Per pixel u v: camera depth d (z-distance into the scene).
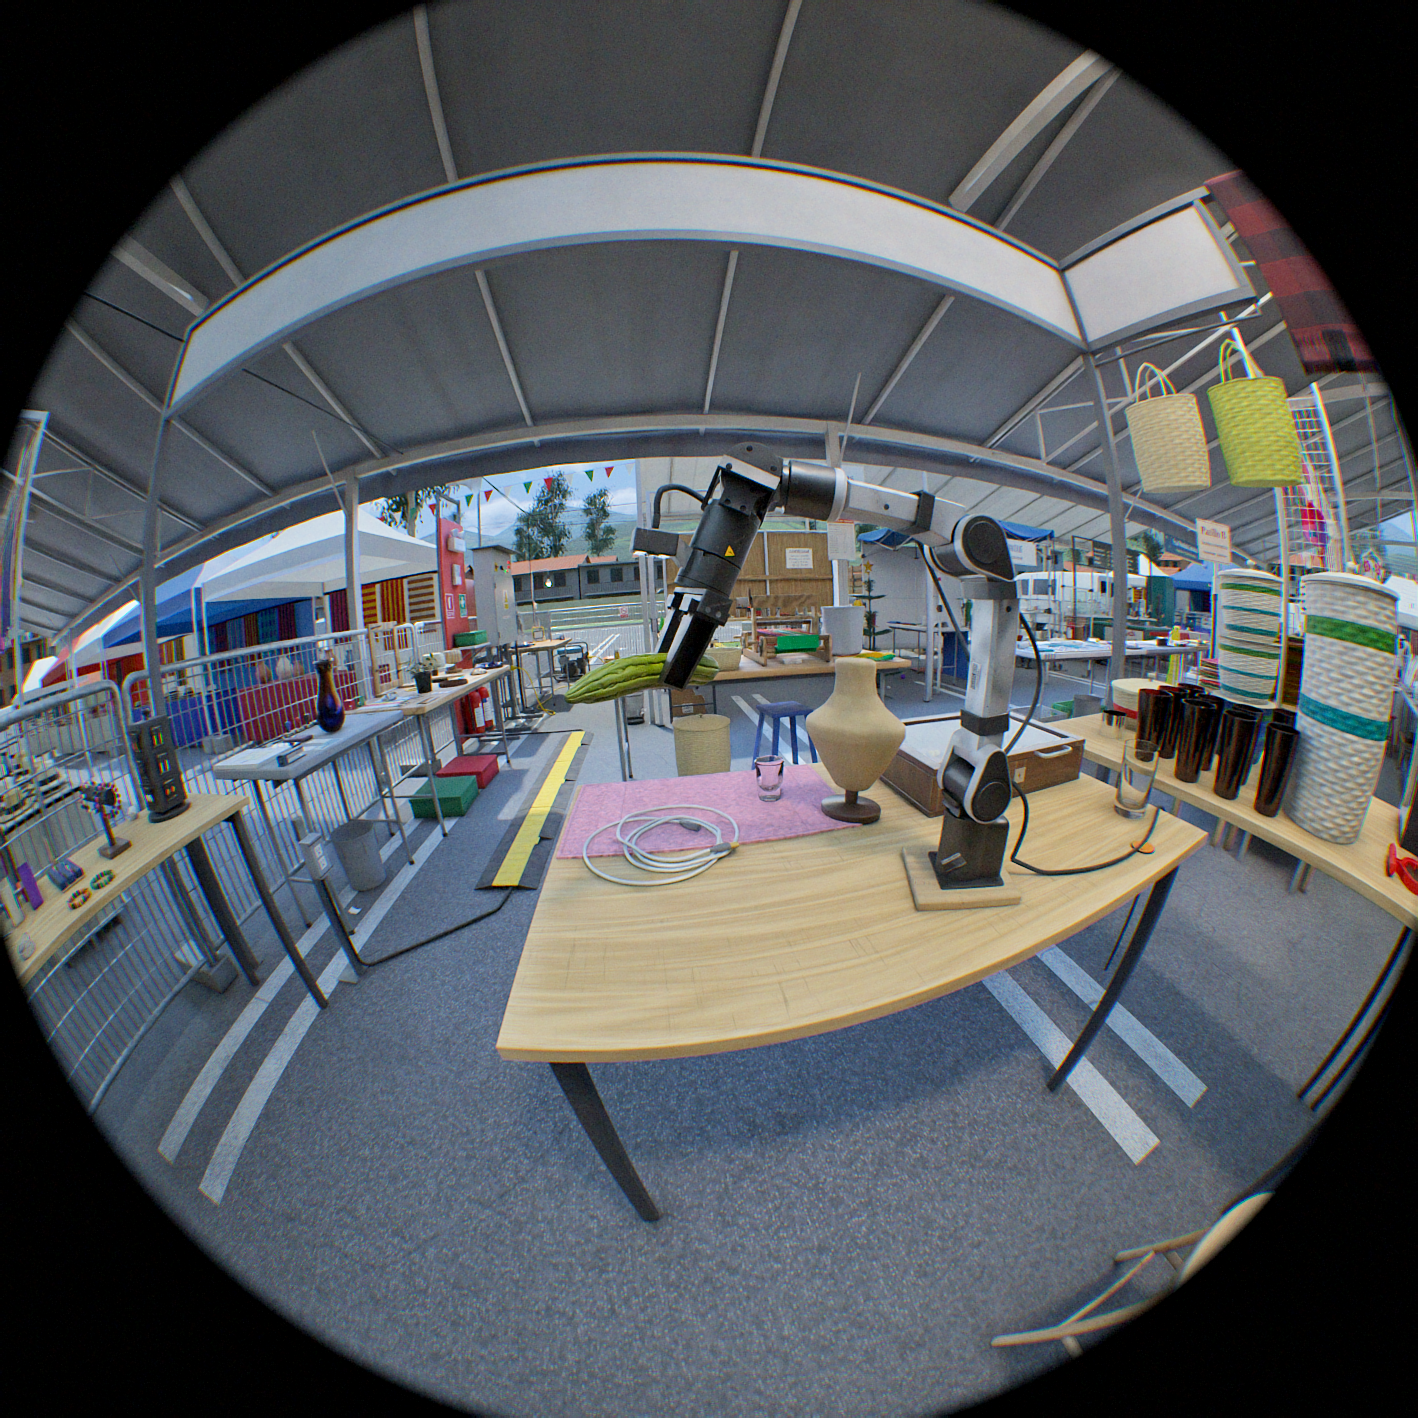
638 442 2.951
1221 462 2.168
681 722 2.698
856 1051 0.936
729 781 0.927
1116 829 0.546
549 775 3.031
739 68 0.460
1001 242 0.788
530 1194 0.528
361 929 1.342
